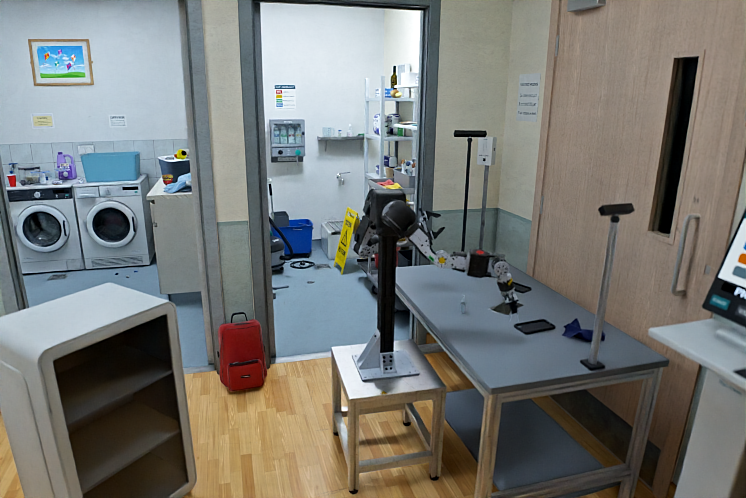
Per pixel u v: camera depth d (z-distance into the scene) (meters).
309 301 4.153
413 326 3.358
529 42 2.750
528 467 2.253
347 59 5.136
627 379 1.766
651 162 2.006
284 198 5.371
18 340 1.529
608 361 1.771
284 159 5.243
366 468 2.076
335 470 2.240
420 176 3.053
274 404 2.733
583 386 1.721
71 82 4.858
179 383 1.946
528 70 2.782
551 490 1.832
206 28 2.490
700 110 1.766
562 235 2.607
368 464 2.079
